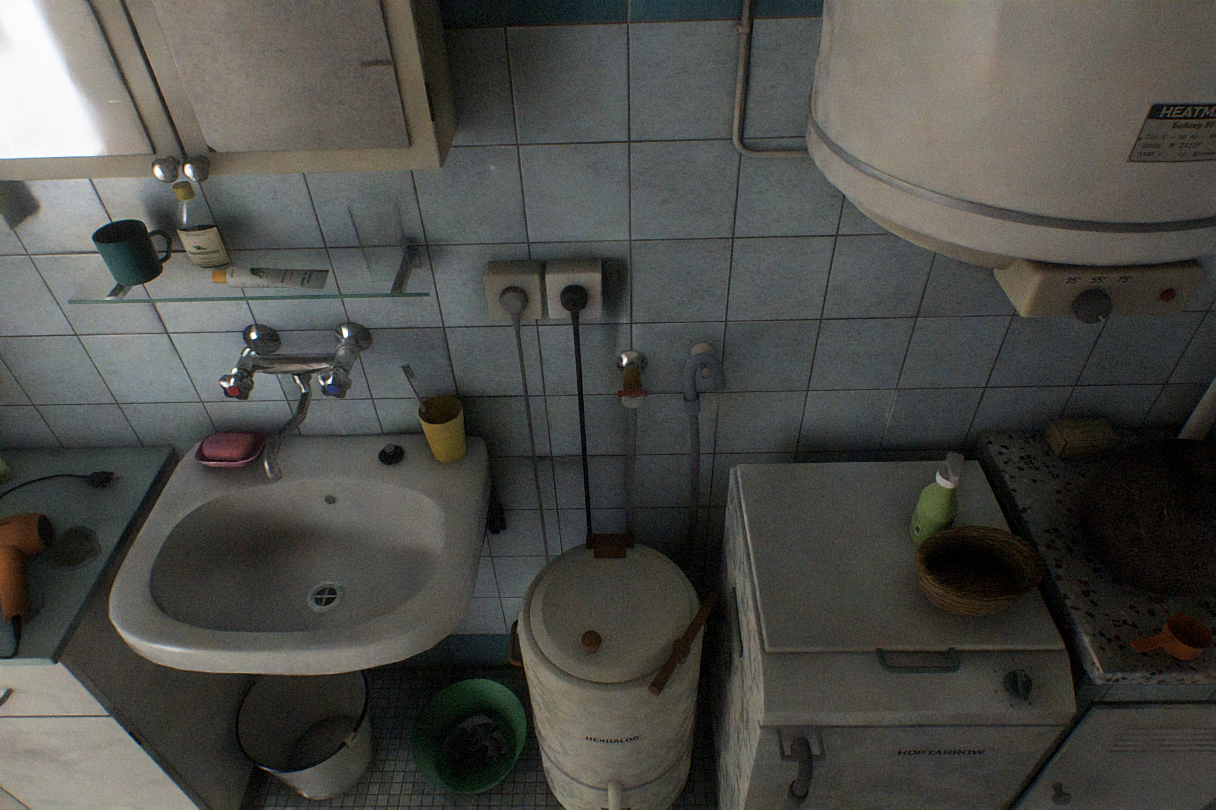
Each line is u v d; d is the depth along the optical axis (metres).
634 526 1.601
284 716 1.796
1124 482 1.140
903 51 0.631
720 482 1.510
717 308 1.239
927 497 1.186
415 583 1.348
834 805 1.304
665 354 1.302
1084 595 1.152
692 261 1.183
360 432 1.428
